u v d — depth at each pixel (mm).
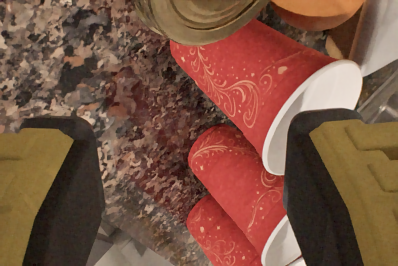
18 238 76
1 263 72
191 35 253
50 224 80
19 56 305
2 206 81
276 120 299
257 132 315
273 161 345
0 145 93
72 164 92
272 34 336
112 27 335
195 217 521
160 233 517
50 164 90
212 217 511
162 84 395
